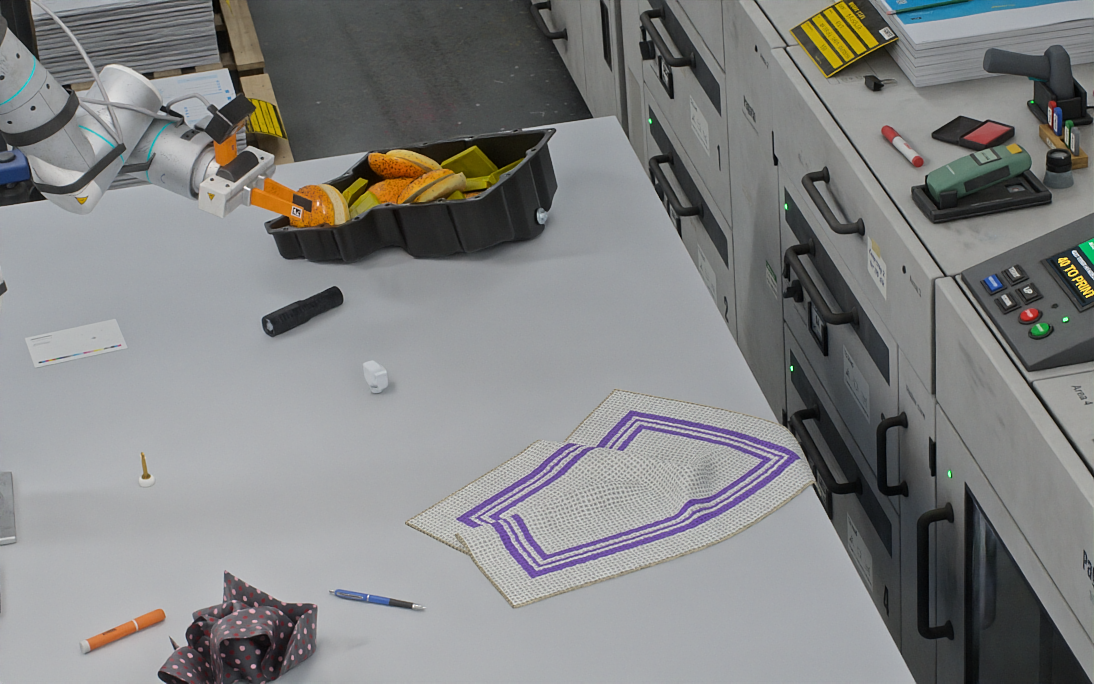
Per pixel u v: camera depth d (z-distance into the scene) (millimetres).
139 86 4135
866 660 3669
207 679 3709
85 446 4278
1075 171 4567
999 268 4248
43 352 4540
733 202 5602
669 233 4742
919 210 4488
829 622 3749
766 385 5572
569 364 4388
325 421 4292
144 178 4222
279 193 4186
